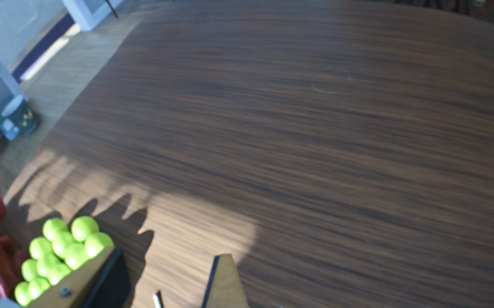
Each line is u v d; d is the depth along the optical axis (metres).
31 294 0.383
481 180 0.317
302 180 0.394
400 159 0.369
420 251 0.302
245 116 0.485
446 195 0.325
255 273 0.345
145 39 0.738
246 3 0.690
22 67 3.345
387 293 0.290
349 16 0.557
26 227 0.500
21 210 0.531
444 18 0.486
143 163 0.494
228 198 0.411
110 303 0.090
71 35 3.246
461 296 0.259
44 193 0.534
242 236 0.376
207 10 0.726
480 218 0.295
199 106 0.530
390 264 0.306
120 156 0.521
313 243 0.345
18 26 3.715
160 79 0.613
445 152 0.353
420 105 0.402
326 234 0.346
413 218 0.324
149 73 0.639
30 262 0.405
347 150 0.399
